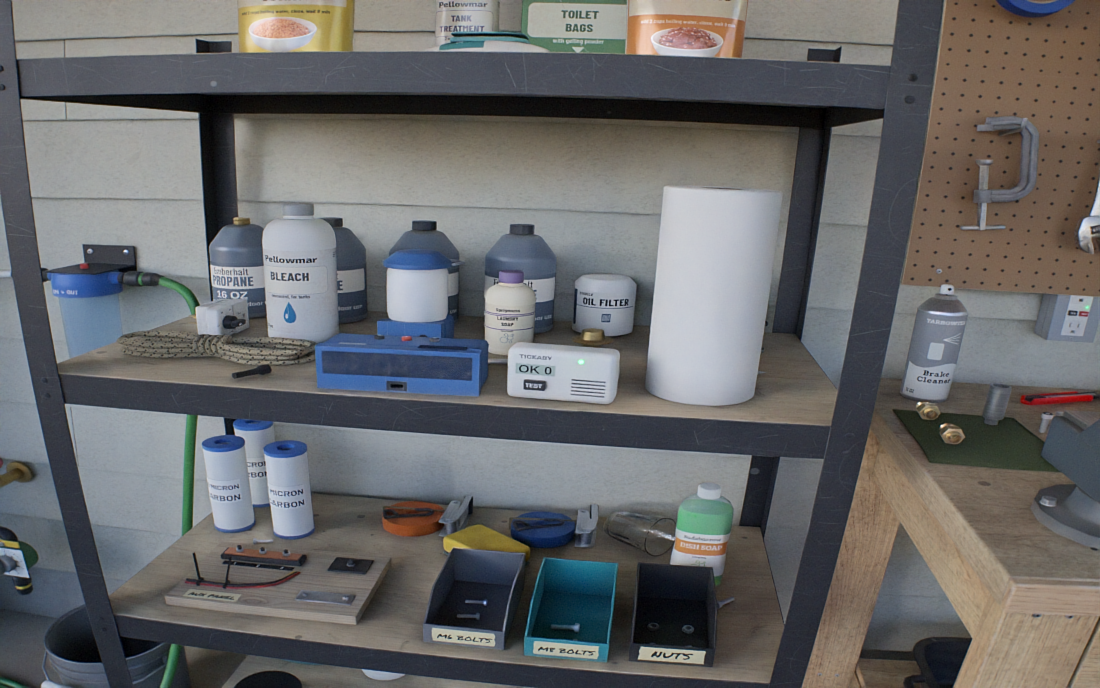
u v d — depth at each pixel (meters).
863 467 1.211
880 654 1.470
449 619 1.022
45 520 1.564
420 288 0.989
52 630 1.351
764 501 1.312
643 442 0.814
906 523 1.030
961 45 1.016
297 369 0.922
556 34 1.028
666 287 0.822
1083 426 0.738
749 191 0.762
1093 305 1.120
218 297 1.169
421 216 1.251
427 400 0.827
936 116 1.053
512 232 1.117
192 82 0.736
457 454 1.390
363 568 1.116
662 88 0.693
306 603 1.023
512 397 0.846
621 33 1.021
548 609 1.056
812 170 1.120
